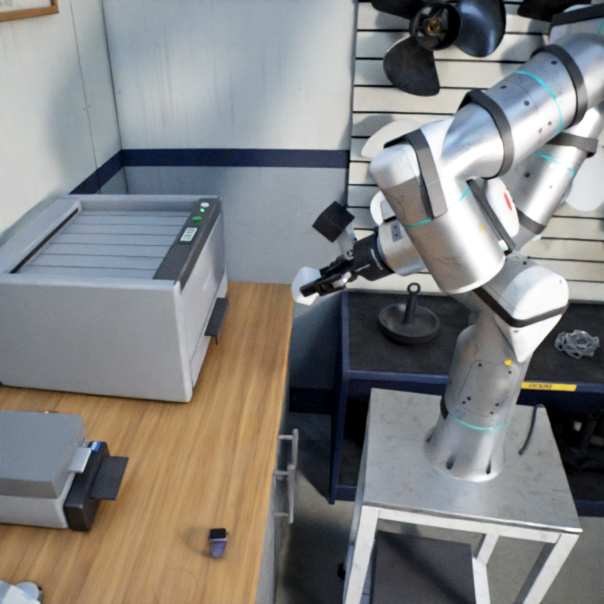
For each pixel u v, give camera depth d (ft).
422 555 4.264
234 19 4.762
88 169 4.870
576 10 2.339
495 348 2.662
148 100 5.300
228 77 5.061
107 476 2.517
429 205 2.121
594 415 5.515
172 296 2.760
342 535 5.630
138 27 4.923
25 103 3.731
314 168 5.424
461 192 2.123
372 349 5.160
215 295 3.788
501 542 5.417
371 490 3.122
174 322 2.849
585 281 5.538
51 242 3.496
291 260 6.040
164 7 4.791
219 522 2.482
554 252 5.400
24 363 3.201
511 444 3.354
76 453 2.495
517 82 2.098
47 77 4.003
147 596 2.175
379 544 4.380
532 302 2.422
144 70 5.140
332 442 6.204
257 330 3.814
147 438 2.964
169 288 2.743
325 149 5.301
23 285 2.876
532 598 3.200
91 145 4.895
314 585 5.158
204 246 3.361
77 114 4.562
